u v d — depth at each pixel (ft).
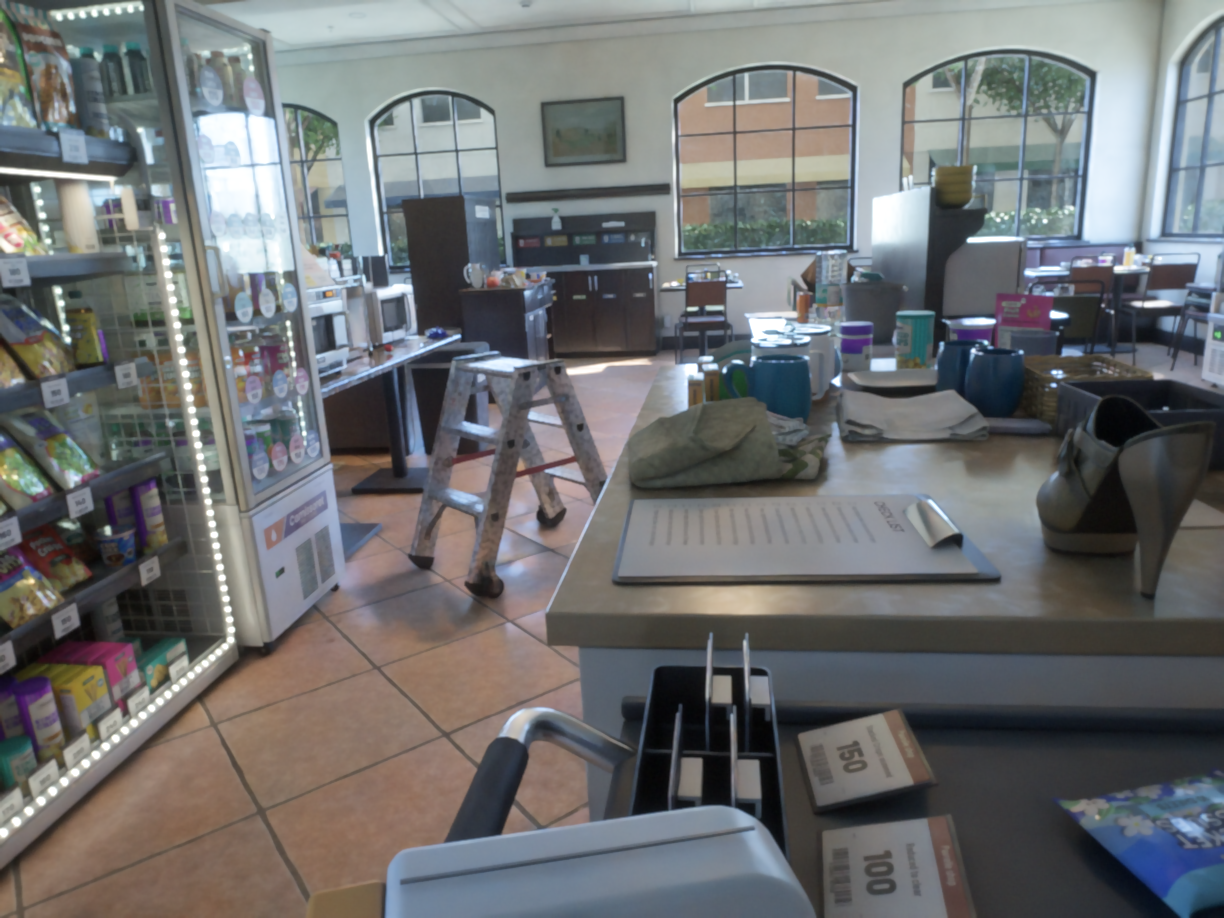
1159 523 1.948
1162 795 1.489
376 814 5.885
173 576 8.105
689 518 2.752
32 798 5.770
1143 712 1.787
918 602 2.094
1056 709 1.815
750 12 25.560
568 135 27.468
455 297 21.454
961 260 9.345
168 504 7.724
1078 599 2.063
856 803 1.584
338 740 6.802
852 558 2.354
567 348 27.654
